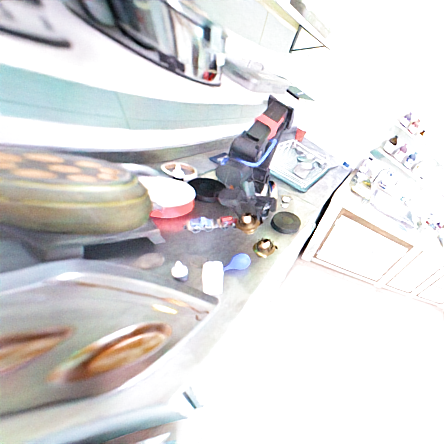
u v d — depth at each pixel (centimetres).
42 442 27.2
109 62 24.1
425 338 173.9
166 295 32.1
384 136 143.5
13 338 22.8
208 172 58.0
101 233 29.0
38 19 20.4
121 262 31.1
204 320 32.2
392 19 100.1
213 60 34.0
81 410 22.6
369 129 138.8
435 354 167.1
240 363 75.5
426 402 125.1
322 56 101.1
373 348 132.0
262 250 51.0
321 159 125.5
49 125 32.9
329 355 108.2
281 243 62.6
